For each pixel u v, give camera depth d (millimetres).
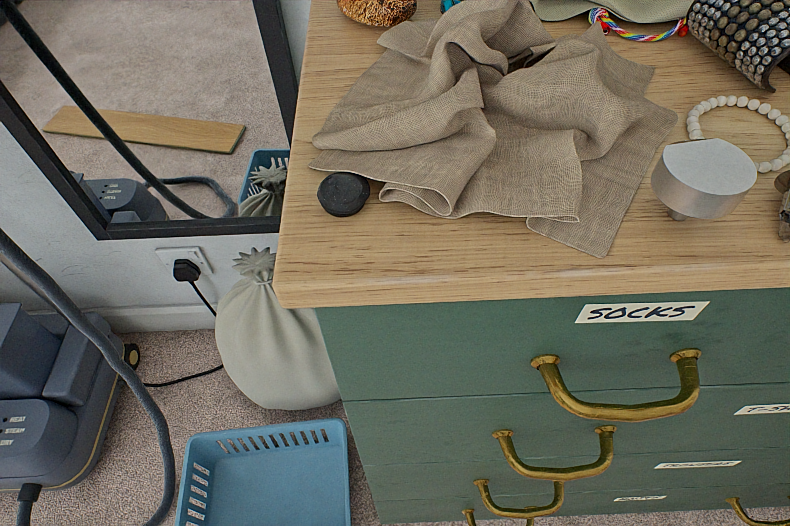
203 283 1087
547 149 286
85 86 677
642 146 302
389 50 370
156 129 738
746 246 258
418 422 457
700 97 331
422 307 295
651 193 281
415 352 342
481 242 264
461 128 293
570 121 298
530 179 279
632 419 330
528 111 296
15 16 599
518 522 955
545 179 275
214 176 817
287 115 714
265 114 723
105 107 704
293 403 1038
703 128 313
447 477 627
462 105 274
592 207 274
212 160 789
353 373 366
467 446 523
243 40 633
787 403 451
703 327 327
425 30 374
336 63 364
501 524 953
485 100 308
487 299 268
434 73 284
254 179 825
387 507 765
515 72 294
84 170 796
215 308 1151
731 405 450
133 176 810
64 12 597
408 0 377
